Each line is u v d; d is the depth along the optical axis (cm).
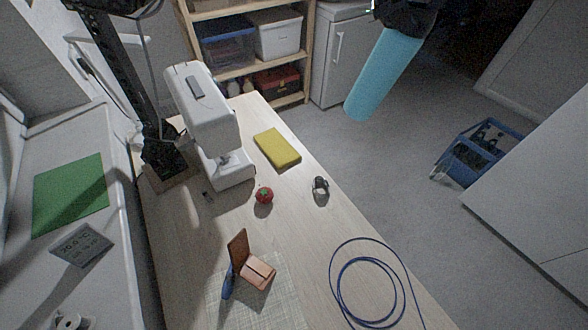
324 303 56.5
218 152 64.3
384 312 55.4
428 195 162.4
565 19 173.0
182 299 57.1
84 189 55.8
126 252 46.9
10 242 48.0
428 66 273.1
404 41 38.2
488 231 145.9
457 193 163.5
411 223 149.3
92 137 67.2
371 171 175.7
